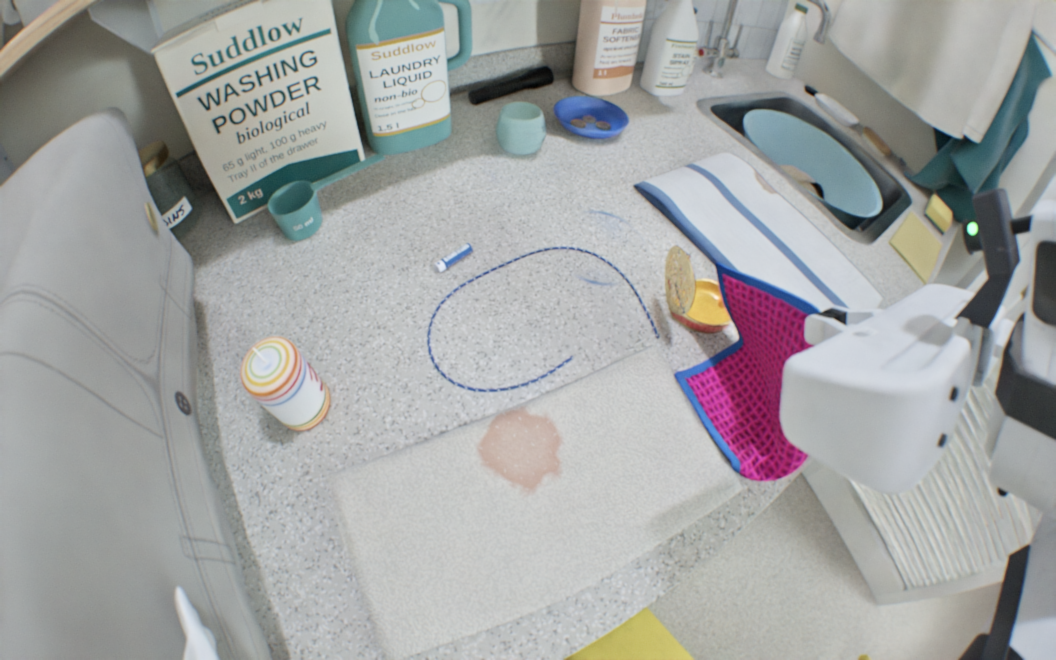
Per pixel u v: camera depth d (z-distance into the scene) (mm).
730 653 836
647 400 323
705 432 308
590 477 292
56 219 130
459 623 232
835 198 703
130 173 226
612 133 515
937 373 91
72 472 95
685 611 927
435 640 225
